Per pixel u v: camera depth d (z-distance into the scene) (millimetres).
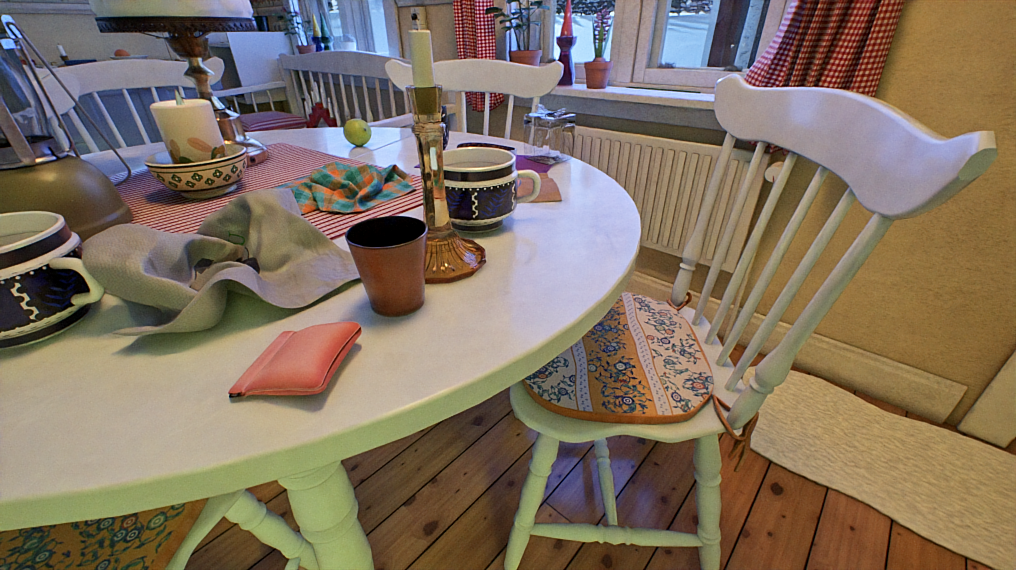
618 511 1036
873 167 504
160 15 735
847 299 1307
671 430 692
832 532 988
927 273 1158
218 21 783
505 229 634
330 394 349
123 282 400
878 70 1015
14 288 373
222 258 508
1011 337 1096
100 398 347
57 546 522
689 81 1425
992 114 976
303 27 2681
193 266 482
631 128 1556
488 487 1095
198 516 573
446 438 1227
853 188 529
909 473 1105
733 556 945
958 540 960
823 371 1416
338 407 336
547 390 745
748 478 1109
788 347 587
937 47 993
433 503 1059
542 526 867
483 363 379
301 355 347
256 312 452
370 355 390
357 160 983
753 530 994
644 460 1159
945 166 389
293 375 331
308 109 2833
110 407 339
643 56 1492
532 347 398
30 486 280
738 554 949
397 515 1033
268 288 481
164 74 1644
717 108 875
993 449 1166
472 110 1855
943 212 1092
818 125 634
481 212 585
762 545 965
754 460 1155
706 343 879
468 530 1001
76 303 413
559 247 580
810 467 1124
